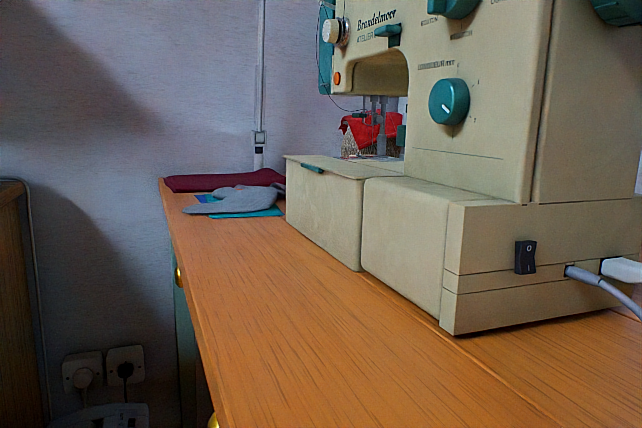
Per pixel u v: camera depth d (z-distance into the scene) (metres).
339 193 0.445
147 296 1.104
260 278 0.406
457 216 0.281
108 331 1.088
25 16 0.906
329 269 0.434
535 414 0.226
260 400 0.232
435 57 0.359
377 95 0.573
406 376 0.257
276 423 0.215
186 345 1.070
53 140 0.967
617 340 0.305
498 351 0.287
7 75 0.916
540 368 0.268
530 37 0.272
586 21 0.279
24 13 0.905
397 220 0.349
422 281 0.322
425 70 0.372
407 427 0.214
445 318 0.299
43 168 0.971
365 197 0.397
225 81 1.067
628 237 0.333
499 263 0.294
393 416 0.222
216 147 1.090
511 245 0.294
